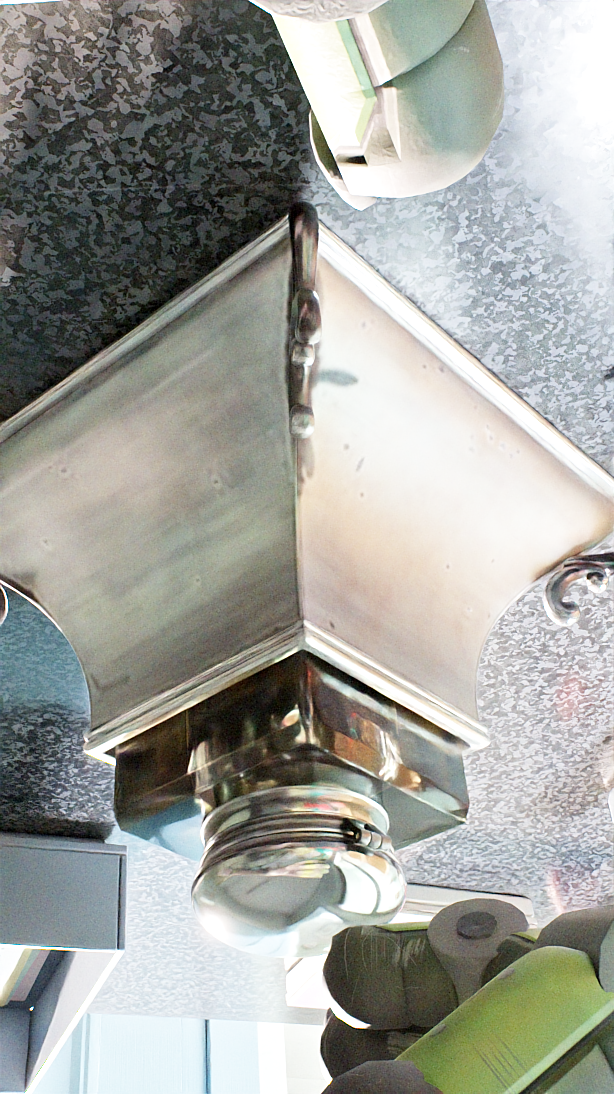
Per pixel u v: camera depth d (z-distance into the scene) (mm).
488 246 298
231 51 258
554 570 354
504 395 330
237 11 252
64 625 333
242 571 301
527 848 548
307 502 297
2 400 328
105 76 260
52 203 283
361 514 309
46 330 310
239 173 279
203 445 306
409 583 320
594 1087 144
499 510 336
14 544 336
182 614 310
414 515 320
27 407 327
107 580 325
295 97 266
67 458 322
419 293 307
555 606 344
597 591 352
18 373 321
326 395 297
